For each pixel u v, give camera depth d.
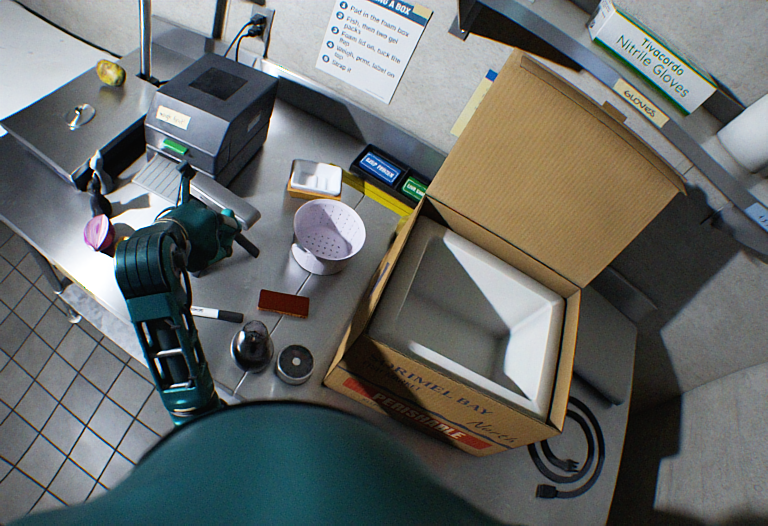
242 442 0.103
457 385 0.590
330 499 0.089
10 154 0.771
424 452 0.786
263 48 1.025
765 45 0.552
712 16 0.550
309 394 0.772
